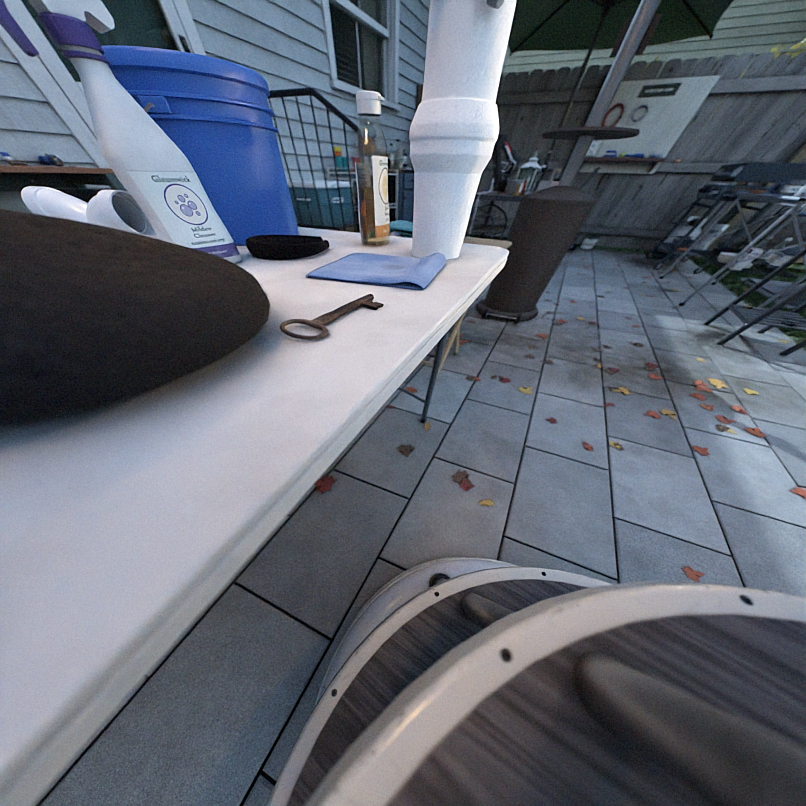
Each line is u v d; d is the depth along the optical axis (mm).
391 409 1103
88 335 117
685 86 2467
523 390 1217
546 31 2651
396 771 96
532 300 1700
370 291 312
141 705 483
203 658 531
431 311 270
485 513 773
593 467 904
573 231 1344
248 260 406
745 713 108
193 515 107
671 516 778
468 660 119
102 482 117
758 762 60
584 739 102
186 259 175
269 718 475
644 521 765
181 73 308
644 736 82
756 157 2661
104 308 124
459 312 318
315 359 197
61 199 318
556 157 3178
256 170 408
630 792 93
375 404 188
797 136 2486
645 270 2896
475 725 104
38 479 117
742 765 61
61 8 202
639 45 932
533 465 905
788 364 1449
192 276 166
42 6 199
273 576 641
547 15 2490
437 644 269
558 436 1008
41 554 95
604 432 1030
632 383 1279
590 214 3483
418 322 250
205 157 372
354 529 730
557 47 2765
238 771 433
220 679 510
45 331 111
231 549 109
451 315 294
